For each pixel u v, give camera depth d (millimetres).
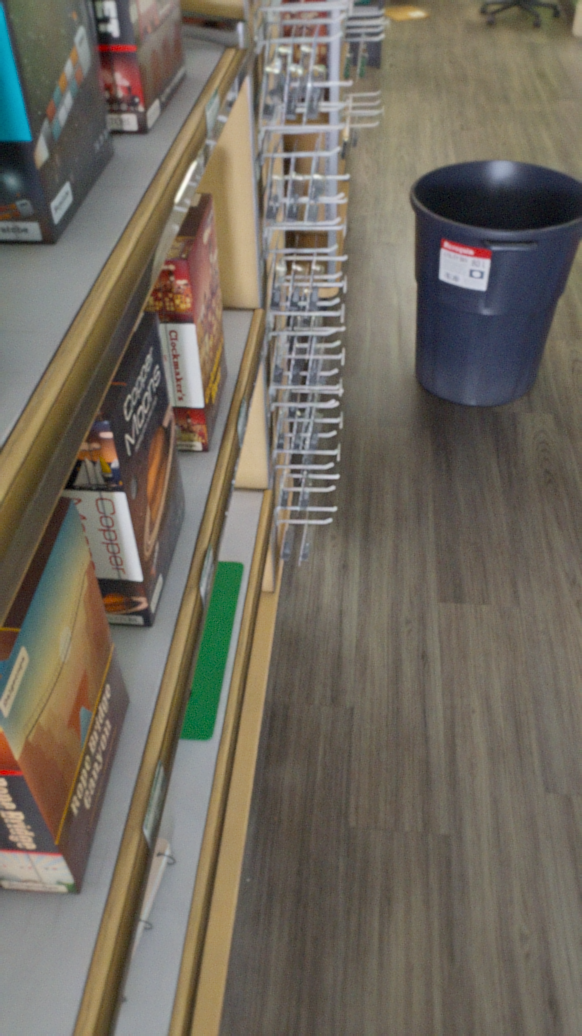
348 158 3950
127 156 701
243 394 1130
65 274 544
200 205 963
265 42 1137
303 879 1439
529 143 4047
